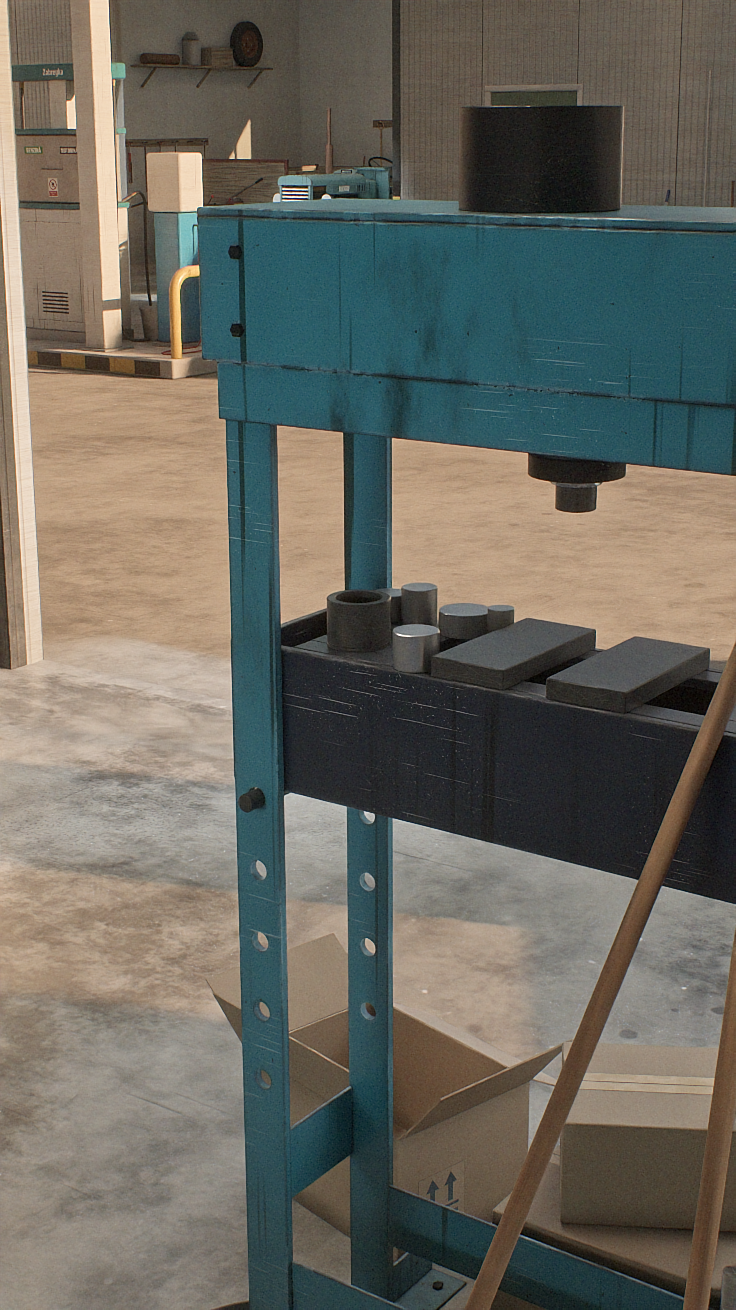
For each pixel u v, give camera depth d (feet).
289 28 86.594
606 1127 8.392
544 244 6.290
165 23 79.819
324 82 87.038
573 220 6.206
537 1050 12.190
